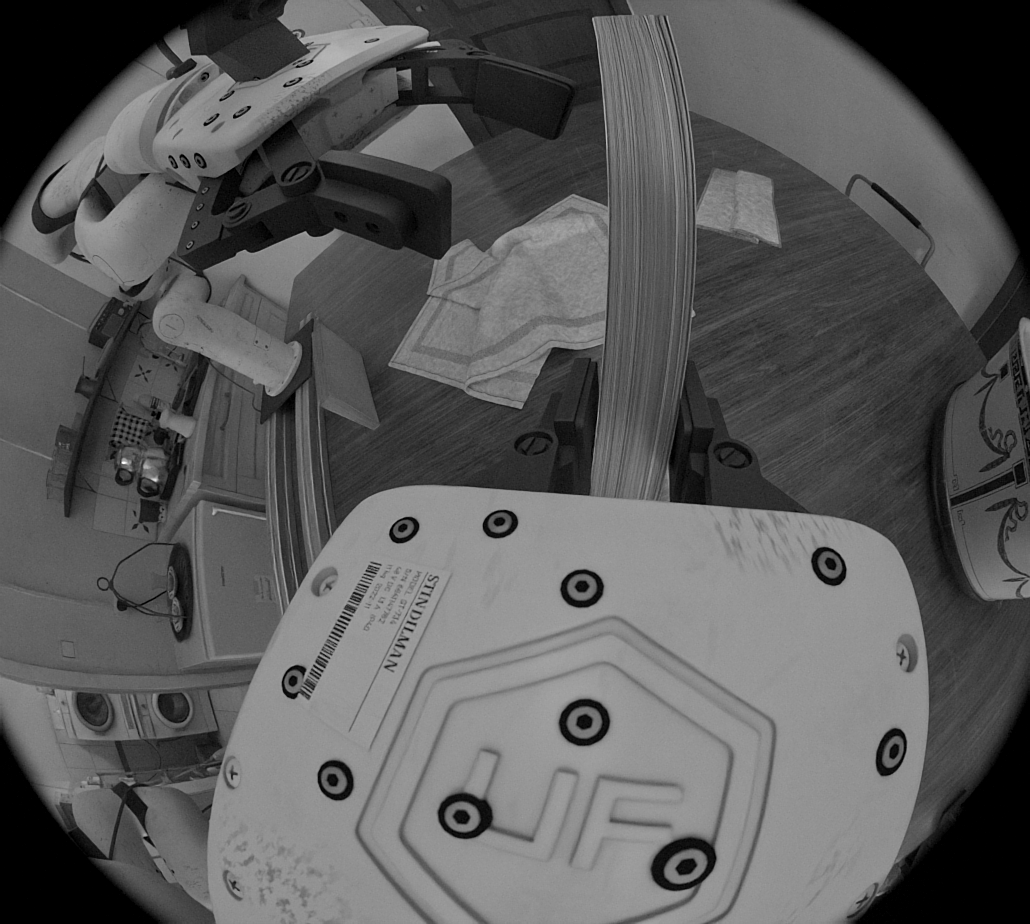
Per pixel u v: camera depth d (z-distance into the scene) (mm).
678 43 426
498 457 401
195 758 1737
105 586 602
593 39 558
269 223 65
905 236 343
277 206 61
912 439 200
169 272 312
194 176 53
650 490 97
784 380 286
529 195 510
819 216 277
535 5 368
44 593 319
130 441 839
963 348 143
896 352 217
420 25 416
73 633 392
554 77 61
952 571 131
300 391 556
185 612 718
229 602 742
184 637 667
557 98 69
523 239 459
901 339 212
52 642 284
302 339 599
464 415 435
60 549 447
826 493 247
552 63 705
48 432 454
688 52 449
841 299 259
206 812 787
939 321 170
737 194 325
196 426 838
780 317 296
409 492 56
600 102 552
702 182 373
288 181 57
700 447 74
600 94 882
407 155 1044
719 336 326
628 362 84
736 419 303
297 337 613
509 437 402
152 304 995
